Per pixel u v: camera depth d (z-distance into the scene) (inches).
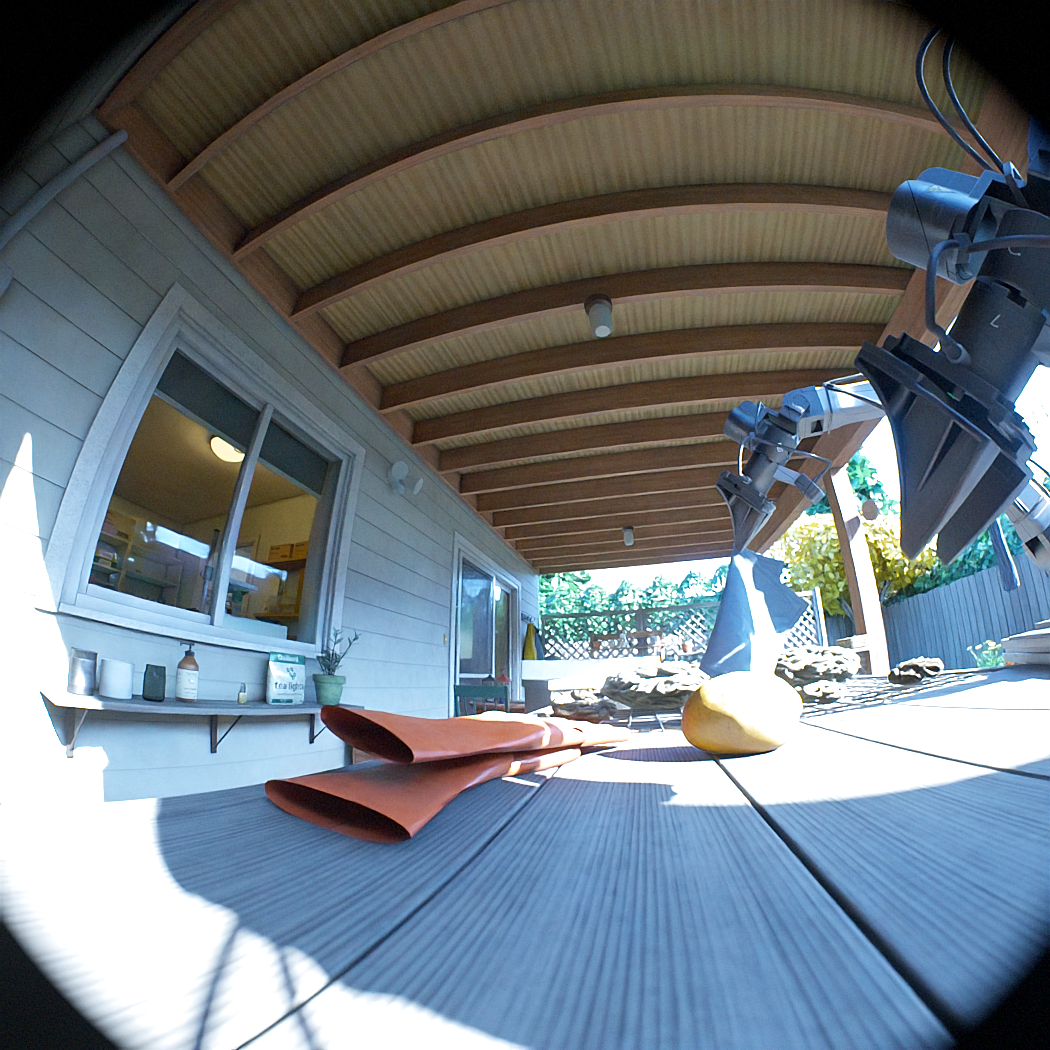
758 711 11.28
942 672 20.43
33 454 21.12
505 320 64.79
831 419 20.58
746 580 23.61
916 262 5.94
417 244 54.29
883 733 10.05
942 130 19.85
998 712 7.44
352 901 3.77
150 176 26.53
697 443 115.99
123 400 31.26
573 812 7.98
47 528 22.97
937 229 4.70
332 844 5.43
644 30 23.62
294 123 31.52
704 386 86.12
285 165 37.18
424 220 50.98
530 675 85.17
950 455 5.45
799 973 2.01
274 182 39.22
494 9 21.71
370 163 39.84
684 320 71.69
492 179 45.19
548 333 76.67
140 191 26.26
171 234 33.31
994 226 3.89
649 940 3.13
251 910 2.96
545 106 33.33
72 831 2.73
